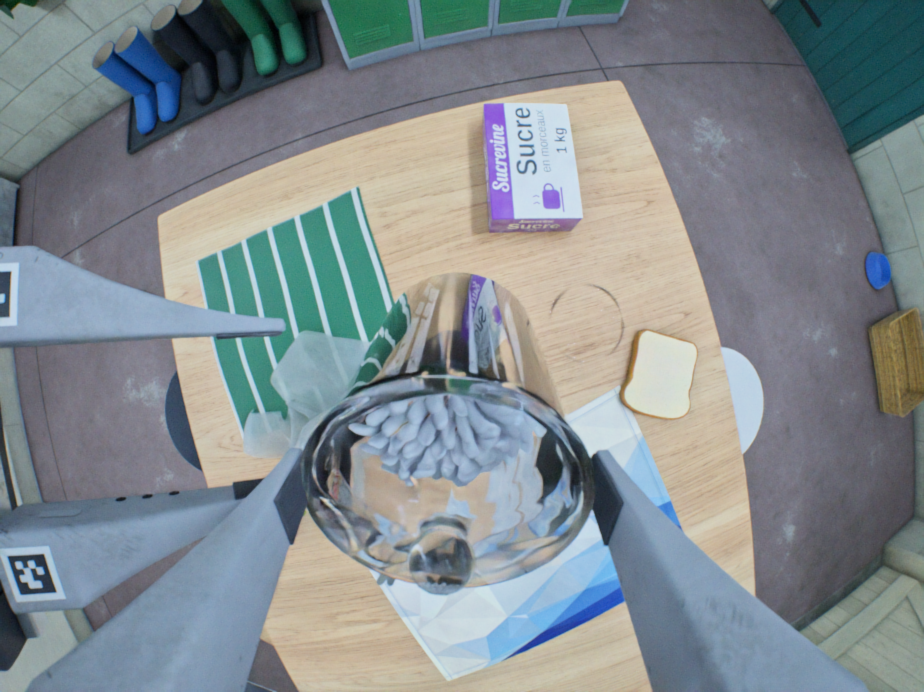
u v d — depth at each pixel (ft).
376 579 1.571
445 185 1.688
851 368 4.076
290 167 1.697
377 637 1.553
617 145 1.704
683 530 1.585
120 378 4.076
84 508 0.255
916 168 3.162
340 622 1.558
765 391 4.063
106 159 4.285
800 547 3.914
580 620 1.554
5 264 0.194
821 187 4.249
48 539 0.198
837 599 3.830
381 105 4.289
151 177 4.252
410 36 4.007
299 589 1.568
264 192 1.690
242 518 0.225
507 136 1.517
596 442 1.612
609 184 1.690
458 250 1.669
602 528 0.283
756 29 4.439
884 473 3.963
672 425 1.619
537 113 1.525
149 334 0.284
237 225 1.680
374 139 1.705
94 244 4.197
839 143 4.309
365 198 1.685
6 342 0.198
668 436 1.616
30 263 0.209
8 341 0.199
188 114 4.270
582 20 4.287
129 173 4.262
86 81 3.570
